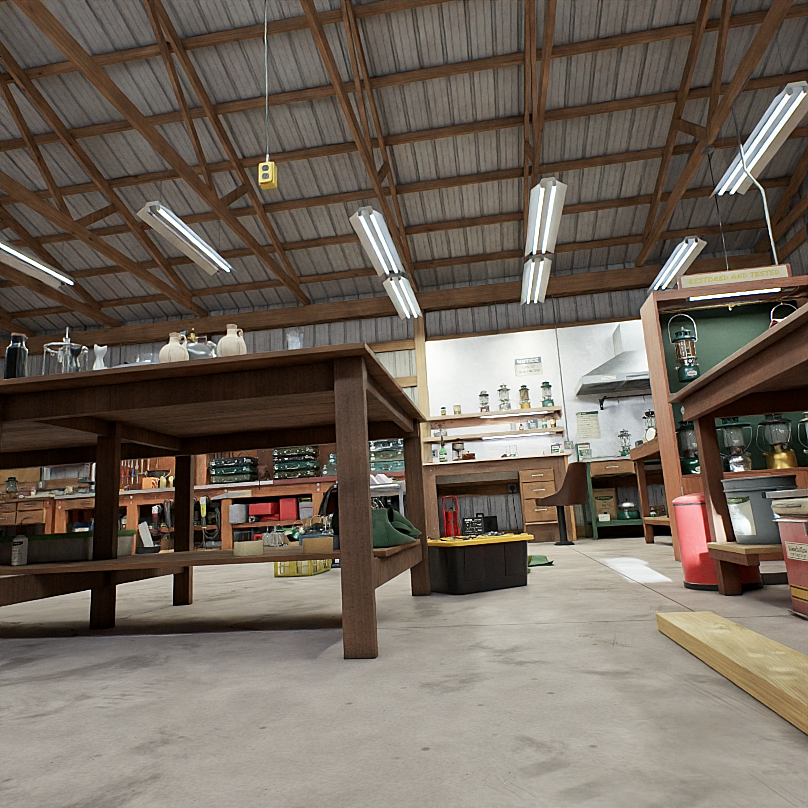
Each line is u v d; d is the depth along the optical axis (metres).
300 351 1.669
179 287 7.899
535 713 1.065
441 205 6.980
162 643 1.945
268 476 7.555
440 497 7.645
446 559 2.738
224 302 8.524
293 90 5.702
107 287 8.221
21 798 0.839
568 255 7.710
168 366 1.727
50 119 5.733
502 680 1.286
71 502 7.755
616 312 7.745
